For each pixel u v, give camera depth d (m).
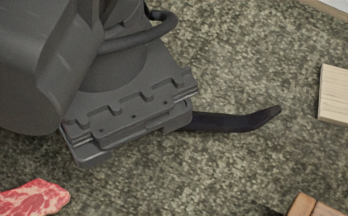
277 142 0.650
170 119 0.541
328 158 0.647
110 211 0.634
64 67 0.423
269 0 0.679
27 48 0.398
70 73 0.427
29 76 0.404
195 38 0.670
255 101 0.658
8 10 0.405
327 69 0.652
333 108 0.644
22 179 0.640
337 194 0.640
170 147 0.647
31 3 0.408
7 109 0.437
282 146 0.649
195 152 0.647
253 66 0.665
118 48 0.480
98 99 0.527
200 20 0.674
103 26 0.481
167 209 0.635
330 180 0.643
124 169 0.643
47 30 0.402
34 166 0.642
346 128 0.653
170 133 0.650
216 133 0.651
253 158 0.646
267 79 0.662
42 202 0.626
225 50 0.668
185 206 0.636
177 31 0.671
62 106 0.425
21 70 0.403
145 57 0.539
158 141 0.649
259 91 0.660
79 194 0.637
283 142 0.650
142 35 0.490
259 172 0.643
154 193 0.638
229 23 0.674
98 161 0.539
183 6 0.677
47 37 0.400
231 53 0.667
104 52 0.474
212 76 0.662
